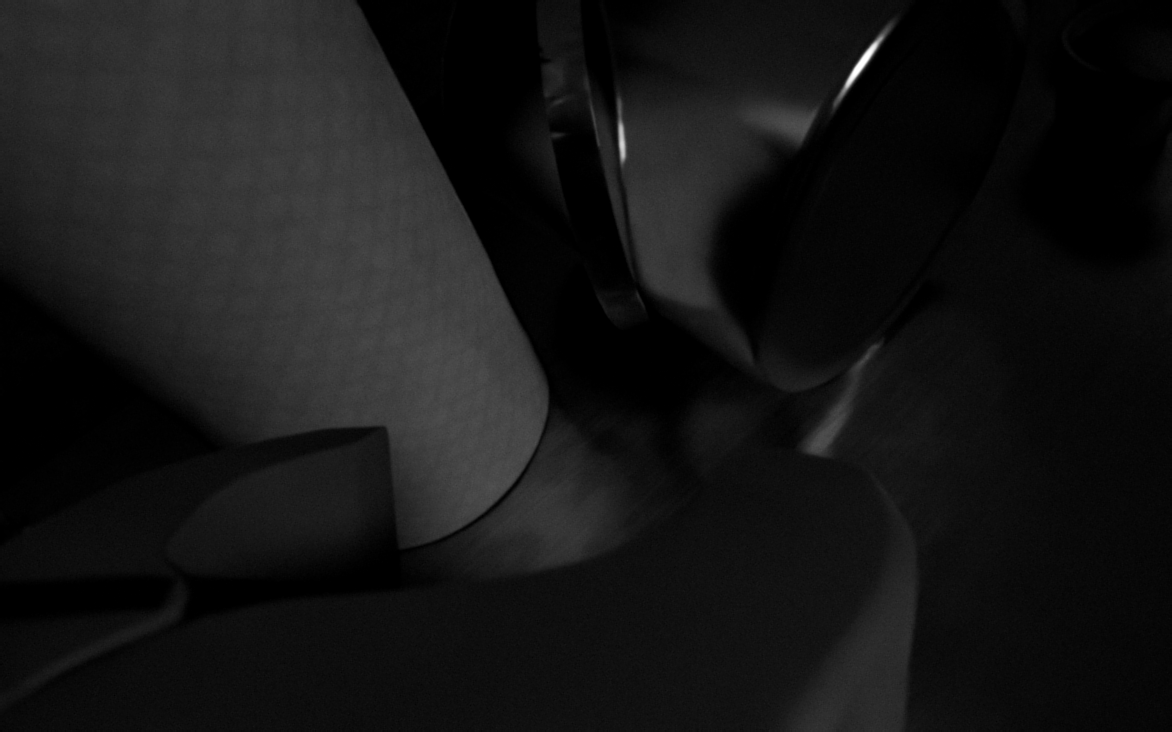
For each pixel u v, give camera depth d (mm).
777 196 197
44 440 1723
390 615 63
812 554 74
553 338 351
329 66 184
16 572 71
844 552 74
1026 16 243
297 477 106
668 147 218
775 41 200
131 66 148
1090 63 311
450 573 294
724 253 214
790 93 194
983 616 241
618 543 285
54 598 64
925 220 275
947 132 248
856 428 289
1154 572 236
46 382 1840
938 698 231
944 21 205
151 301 183
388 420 244
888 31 189
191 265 179
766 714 51
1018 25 242
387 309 222
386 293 219
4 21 133
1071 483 258
